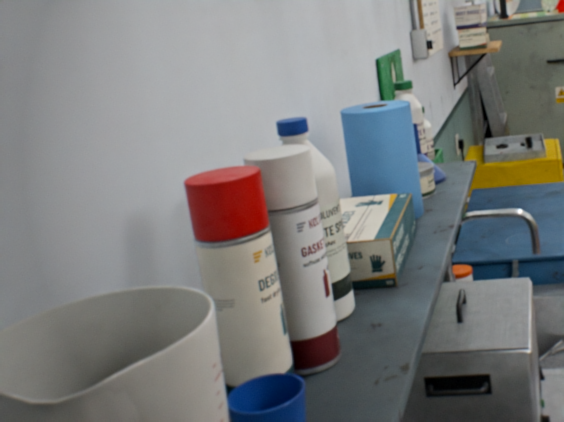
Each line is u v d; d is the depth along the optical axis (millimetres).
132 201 686
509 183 3358
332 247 841
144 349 486
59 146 589
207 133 851
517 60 4679
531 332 1385
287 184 703
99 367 479
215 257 629
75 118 612
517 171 3342
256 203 639
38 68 572
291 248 714
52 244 571
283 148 741
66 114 601
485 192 3140
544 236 2499
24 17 562
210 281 638
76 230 601
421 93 2429
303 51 1231
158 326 483
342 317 857
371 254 939
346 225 1010
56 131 587
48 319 459
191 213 633
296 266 718
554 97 4701
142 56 725
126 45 699
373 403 674
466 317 1463
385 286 946
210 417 414
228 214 623
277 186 701
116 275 650
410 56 2279
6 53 539
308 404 685
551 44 4635
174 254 753
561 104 4706
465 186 1407
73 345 470
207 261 633
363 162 1191
